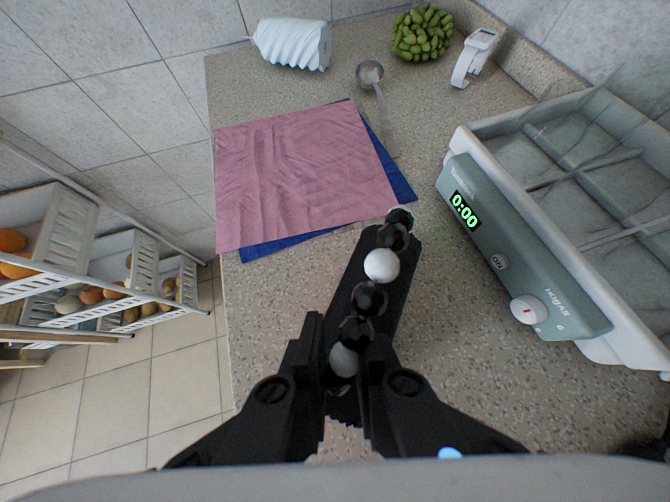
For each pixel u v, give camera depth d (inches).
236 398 8.36
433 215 11.13
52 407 40.15
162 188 30.52
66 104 20.01
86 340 38.85
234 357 8.96
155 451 36.55
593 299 6.98
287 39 15.26
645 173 9.49
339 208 11.50
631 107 9.82
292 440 2.22
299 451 2.29
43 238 21.65
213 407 38.66
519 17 14.28
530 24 13.82
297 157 13.20
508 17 14.88
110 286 26.21
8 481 36.03
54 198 23.66
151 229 36.74
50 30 16.16
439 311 9.21
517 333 8.69
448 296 9.44
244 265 10.63
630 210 8.81
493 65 16.01
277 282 10.17
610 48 10.95
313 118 14.58
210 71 17.99
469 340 8.69
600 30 11.10
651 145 9.44
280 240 10.94
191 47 19.11
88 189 27.61
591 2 11.12
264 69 17.62
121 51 18.12
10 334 30.02
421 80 15.78
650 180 9.33
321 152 13.24
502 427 7.53
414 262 6.14
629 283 7.66
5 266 22.06
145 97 21.22
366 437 2.72
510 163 10.15
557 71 12.76
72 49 17.26
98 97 20.23
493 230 8.73
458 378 8.19
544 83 13.53
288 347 3.40
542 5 13.00
